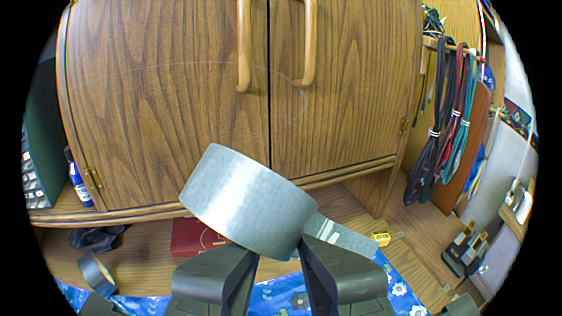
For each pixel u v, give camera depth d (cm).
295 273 37.0
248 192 10.1
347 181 58.2
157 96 20.5
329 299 8.8
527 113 37.9
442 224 45.8
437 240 41.5
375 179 46.6
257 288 34.0
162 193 26.1
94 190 21.7
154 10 15.8
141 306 26.2
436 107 31.6
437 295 26.8
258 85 24.0
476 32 29.1
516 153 50.6
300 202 11.0
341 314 5.3
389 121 33.8
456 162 35.5
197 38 19.2
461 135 33.5
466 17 30.0
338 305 5.7
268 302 31.5
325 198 56.1
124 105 19.3
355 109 30.2
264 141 27.7
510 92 48.6
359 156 35.0
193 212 10.1
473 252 29.8
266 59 22.9
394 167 40.4
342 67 26.3
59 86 13.8
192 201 10.4
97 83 16.7
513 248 42.3
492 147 66.7
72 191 26.4
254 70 23.0
